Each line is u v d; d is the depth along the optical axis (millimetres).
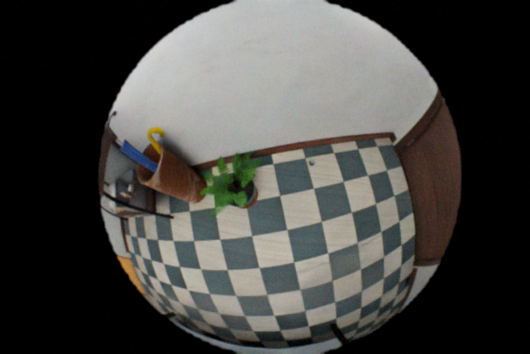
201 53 261
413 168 800
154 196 688
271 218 860
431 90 300
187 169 693
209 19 131
